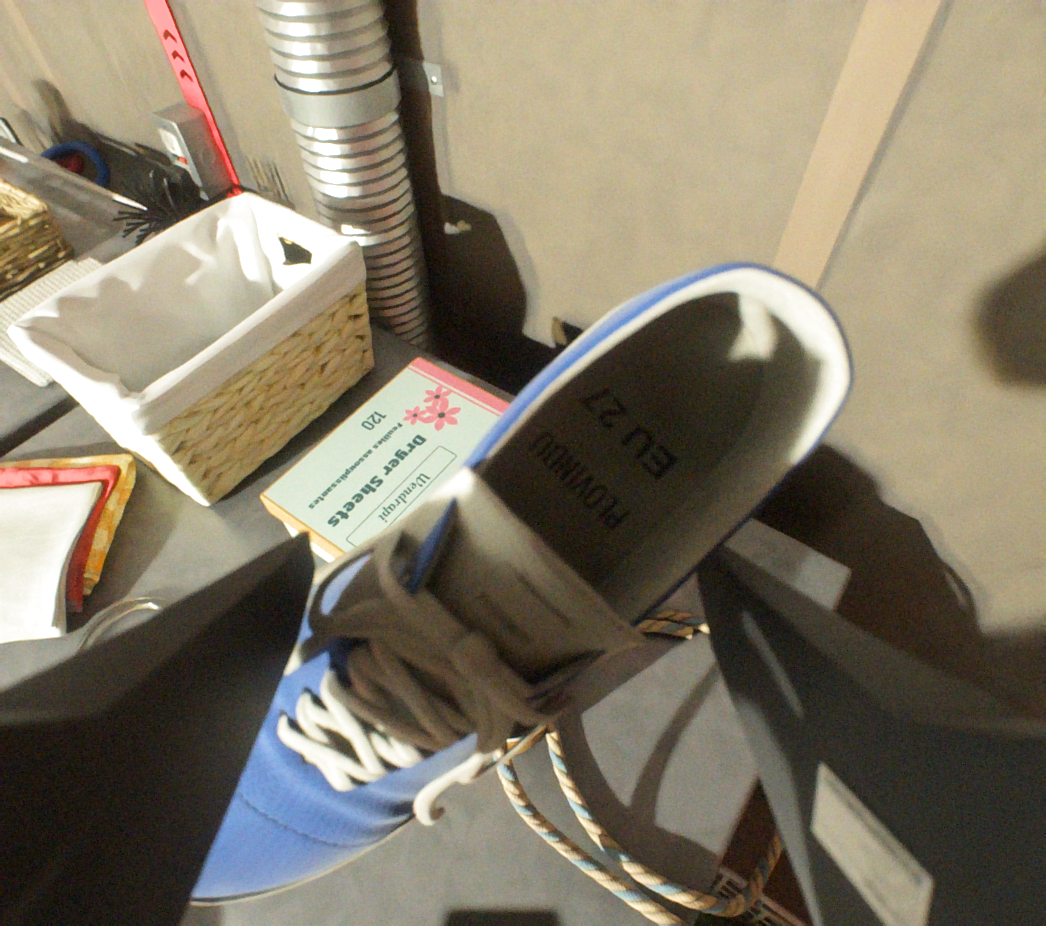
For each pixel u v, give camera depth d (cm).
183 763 8.5
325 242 52.8
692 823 39.2
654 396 14.2
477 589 10.1
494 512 9.6
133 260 51.3
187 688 8.4
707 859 38.0
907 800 7.0
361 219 60.7
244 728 10.0
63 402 62.6
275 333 48.6
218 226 55.7
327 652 11.8
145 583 49.6
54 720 6.3
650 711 43.3
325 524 45.4
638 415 14.2
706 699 43.7
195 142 80.8
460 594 10.4
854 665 8.2
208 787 9.1
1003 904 5.9
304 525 45.4
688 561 11.5
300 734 12.1
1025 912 5.6
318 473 48.1
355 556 12.3
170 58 76.3
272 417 54.1
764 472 11.3
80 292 49.1
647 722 42.8
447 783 12.1
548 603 9.8
